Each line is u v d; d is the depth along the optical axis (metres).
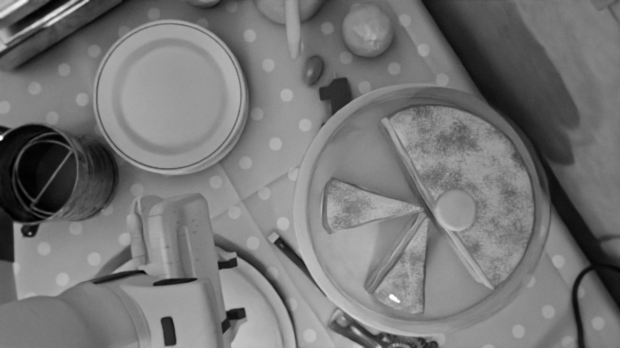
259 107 0.751
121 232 0.743
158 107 0.696
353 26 0.693
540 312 0.737
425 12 0.758
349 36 0.701
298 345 0.735
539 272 0.740
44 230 0.743
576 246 0.742
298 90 0.753
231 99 0.688
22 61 0.732
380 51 0.699
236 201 0.745
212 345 0.421
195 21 0.758
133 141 0.688
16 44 0.691
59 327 0.369
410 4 0.758
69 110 0.751
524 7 0.602
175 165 0.682
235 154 0.748
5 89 0.753
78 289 0.424
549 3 0.558
